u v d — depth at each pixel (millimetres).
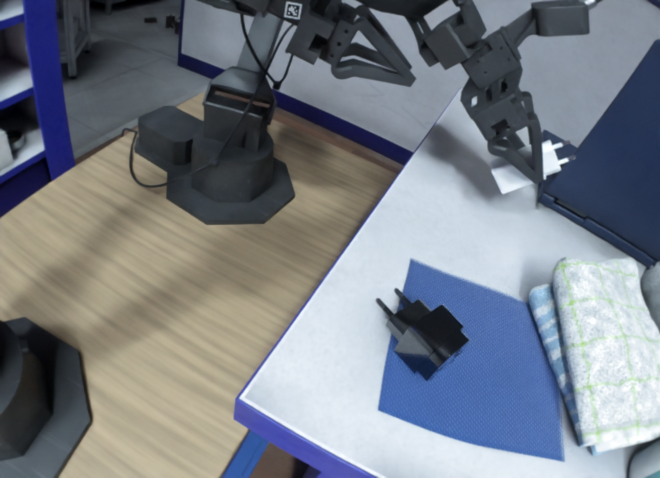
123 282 473
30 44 763
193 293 490
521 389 284
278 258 565
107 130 1674
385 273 335
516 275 376
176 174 622
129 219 545
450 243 384
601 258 442
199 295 491
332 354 270
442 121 583
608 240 467
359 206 690
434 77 1708
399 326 268
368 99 1910
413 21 336
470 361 292
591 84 1412
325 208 665
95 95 1858
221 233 571
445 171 478
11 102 806
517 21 306
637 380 241
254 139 572
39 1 718
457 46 309
